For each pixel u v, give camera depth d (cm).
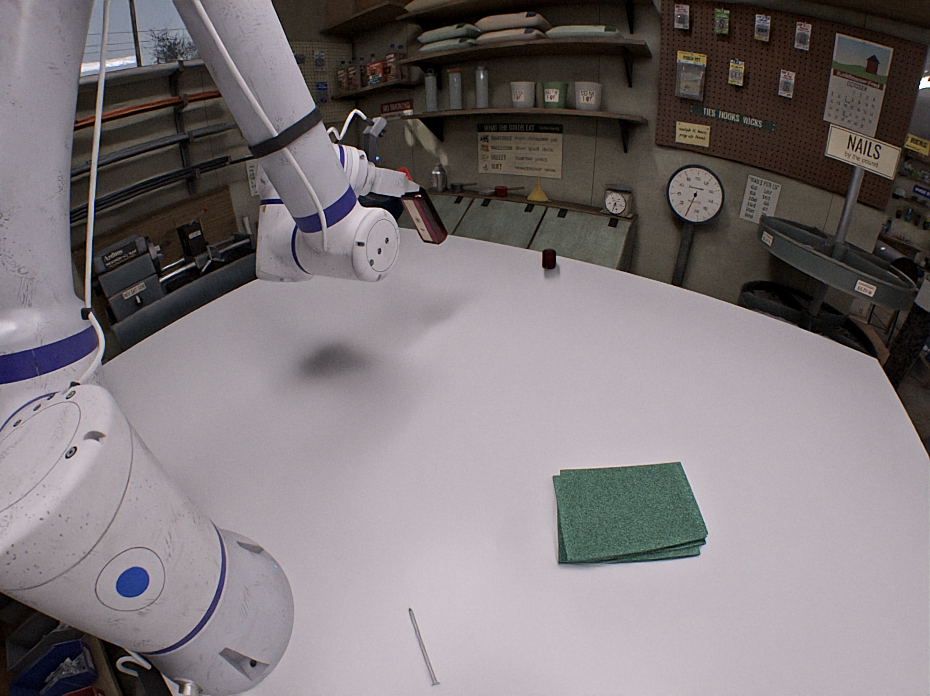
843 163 90.4
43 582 8.3
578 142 160.8
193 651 17.3
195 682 17.6
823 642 20.0
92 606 10.6
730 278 152.0
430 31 141.0
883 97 65.2
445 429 52.8
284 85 25.8
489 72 161.4
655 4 101.1
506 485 44.4
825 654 18.9
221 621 20.1
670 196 140.1
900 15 43.5
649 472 41.9
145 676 18.5
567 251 157.2
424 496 43.1
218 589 20.9
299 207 36.6
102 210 105.5
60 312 18.9
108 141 95.3
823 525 31.9
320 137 32.6
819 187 104.1
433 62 160.4
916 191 310.6
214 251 137.3
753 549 32.2
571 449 49.0
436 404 57.3
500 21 121.9
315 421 53.9
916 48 46.9
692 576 31.4
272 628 24.7
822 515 33.2
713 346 69.3
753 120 106.9
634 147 147.3
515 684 24.2
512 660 26.3
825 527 31.6
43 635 47.6
